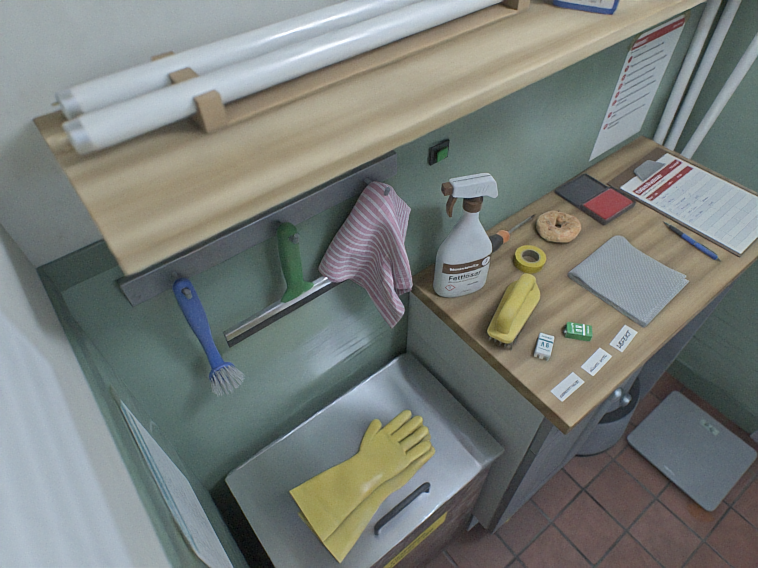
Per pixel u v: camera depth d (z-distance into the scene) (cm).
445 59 50.9
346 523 92.6
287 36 48.4
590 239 110.2
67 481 23.9
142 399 76.0
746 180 135.5
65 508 21.7
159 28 47.1
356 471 97.7
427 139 81.1
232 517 120.3
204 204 36.9
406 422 105.8
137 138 42.5
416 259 101.5
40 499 19.7
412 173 84.0
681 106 139.8
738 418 172.9
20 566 15.4
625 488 161.4
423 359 118.2
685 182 121.8
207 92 41.4
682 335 153.1
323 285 81.0
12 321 31.8
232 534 101.8
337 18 50.6
